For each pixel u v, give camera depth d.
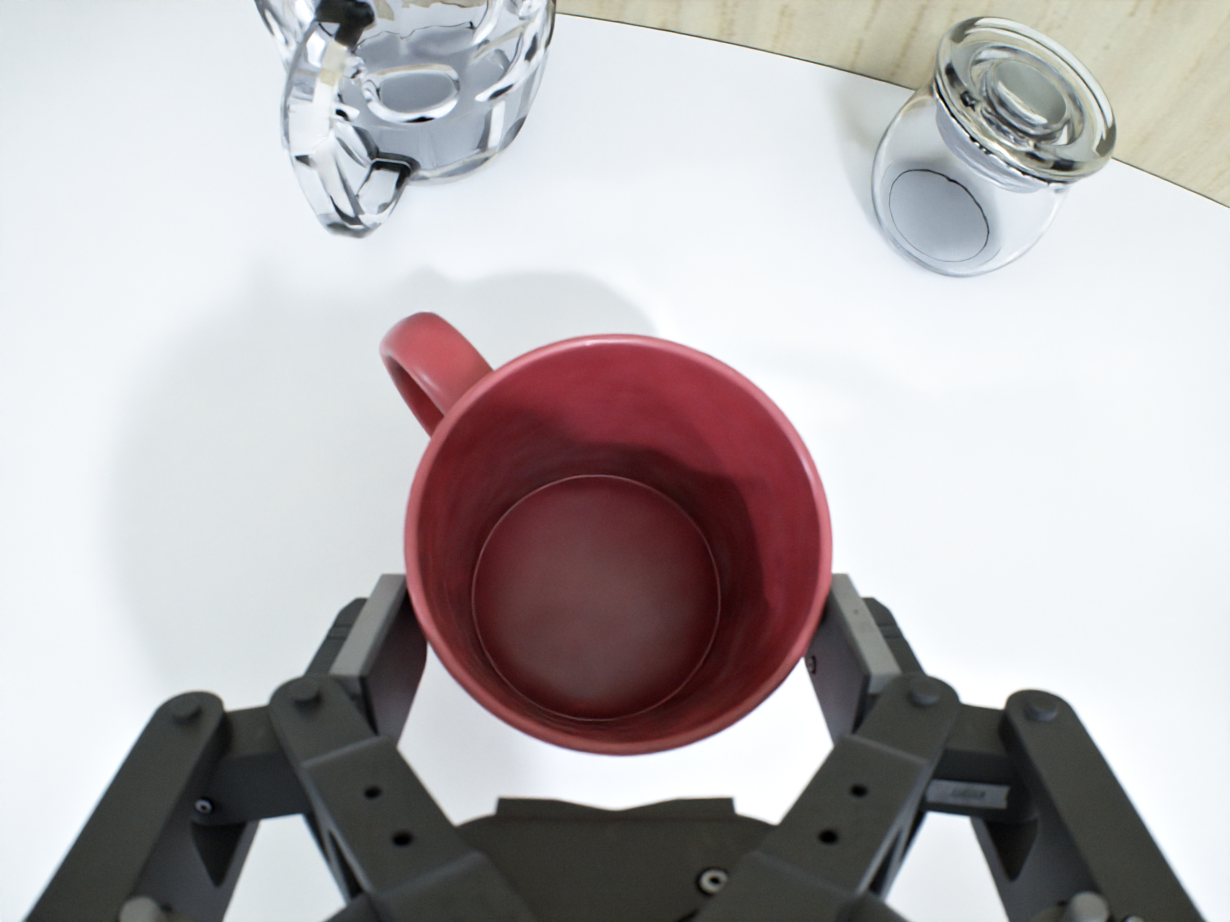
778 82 0.301
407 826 0.083
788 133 0.293
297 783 0.110
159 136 0.271
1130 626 0.248
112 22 0.288
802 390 0.262
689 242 0.274
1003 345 0.275
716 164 0.285
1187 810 0.230
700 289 0.269
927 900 0.217
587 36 0.299
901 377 0.267
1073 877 0.081
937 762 0.104
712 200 0.280
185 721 0.104
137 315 0.249
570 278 0.266
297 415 0.244
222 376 0.246
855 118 0.299
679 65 0.298
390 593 0.144
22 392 0.237
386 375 0.251
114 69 0.280
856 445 0.258
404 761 0.093
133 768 0.093
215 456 0.238
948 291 0.279
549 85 0.290
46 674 0.212
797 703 0.232
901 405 0.263
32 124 0.270
